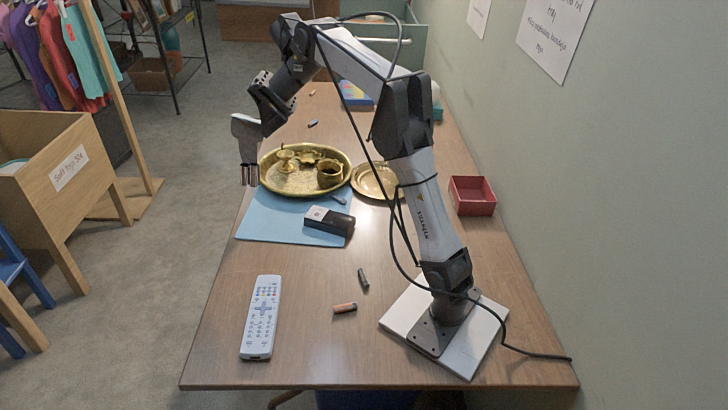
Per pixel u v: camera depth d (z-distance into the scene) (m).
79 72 1.713
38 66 1.711
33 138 1.801
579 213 0.723
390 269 0.902
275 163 1.218
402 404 1.339
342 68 0.691
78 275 1.688
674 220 0.520
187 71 3.864
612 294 0.633
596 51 0.686
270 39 4.681
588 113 0.703
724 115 0.457
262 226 0.991
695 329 0.488
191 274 1.860
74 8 1.675
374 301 0.829
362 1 2.324
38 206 1.462
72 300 1.720
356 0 2.320
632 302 0.591
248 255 0.917
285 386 0.683
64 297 1.730
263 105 0.837
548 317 0.823
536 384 0.703
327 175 1.076
